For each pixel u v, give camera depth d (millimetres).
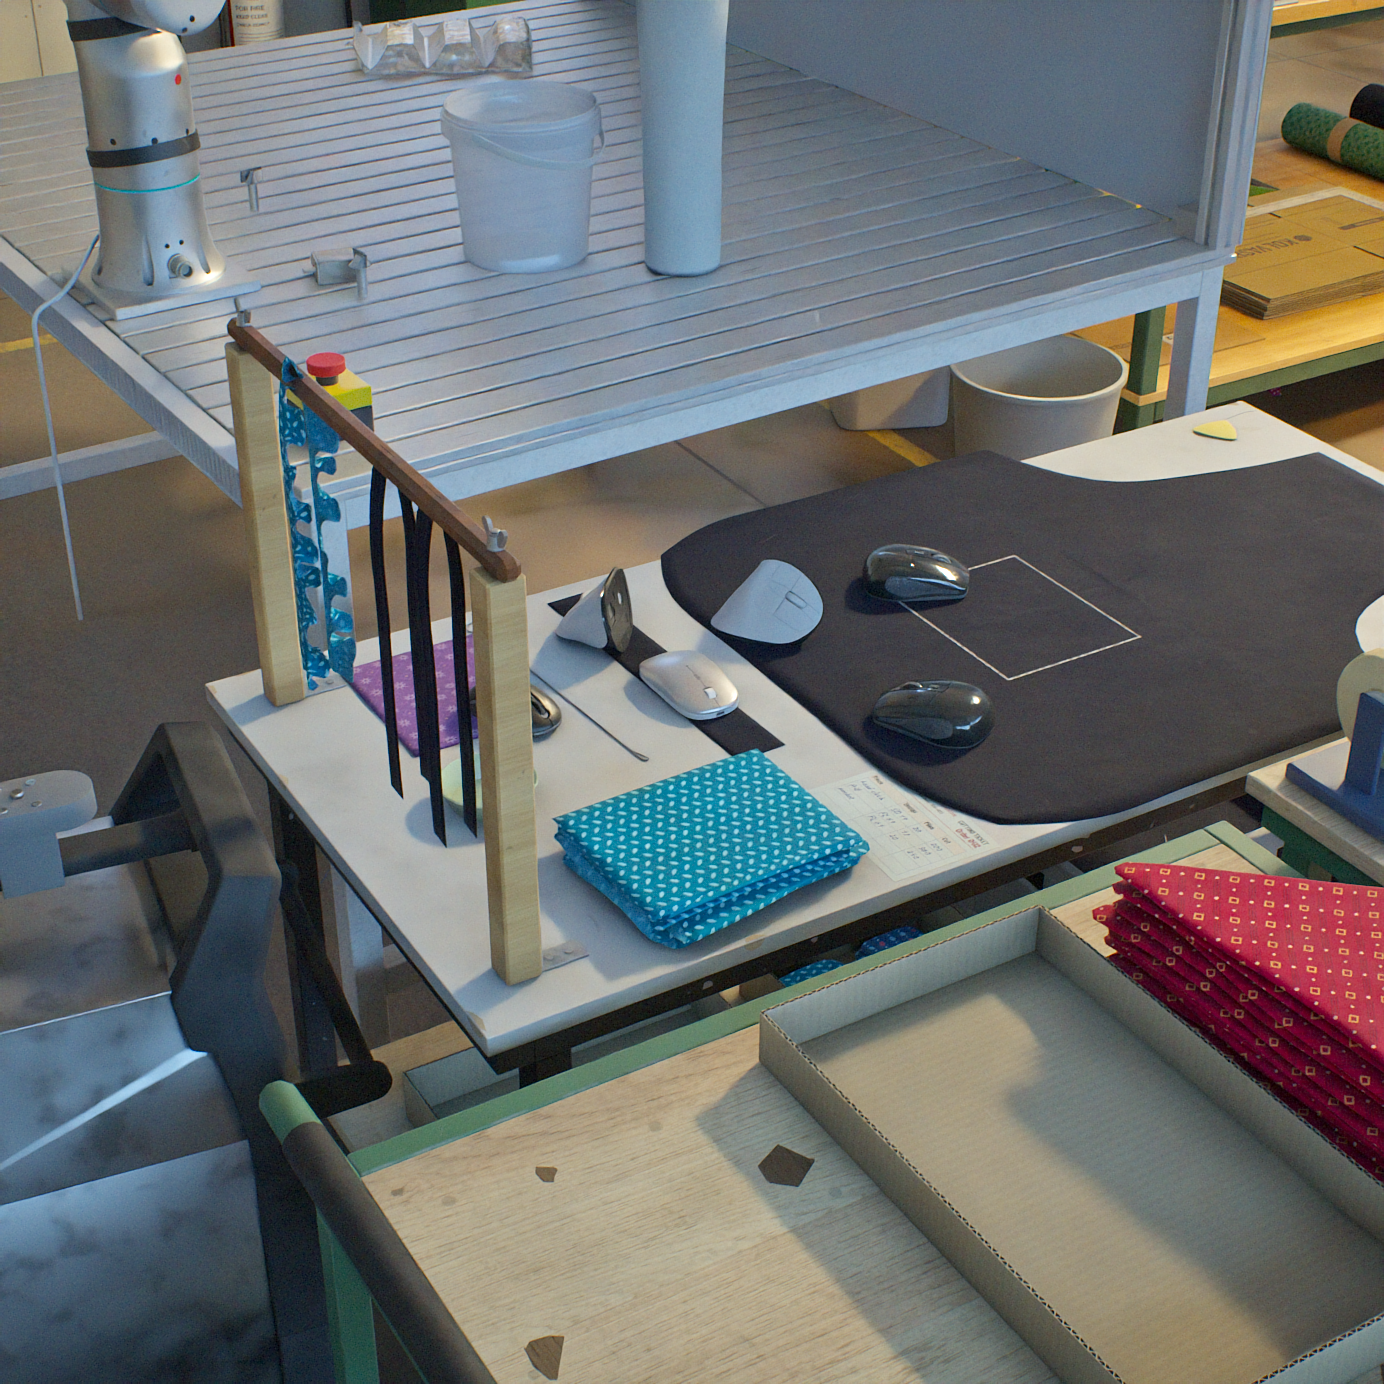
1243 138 2756
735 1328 1369
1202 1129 1517
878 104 3360
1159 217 2925
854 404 4346
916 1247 1428
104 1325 1728
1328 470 2463
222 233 2865
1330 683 2069
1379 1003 1472
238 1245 1742
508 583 1514
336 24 5745
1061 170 3072
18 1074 1611
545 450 2376
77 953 1677
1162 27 2837
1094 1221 1441
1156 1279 1398
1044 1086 1554
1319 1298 1385
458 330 2583
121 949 1681
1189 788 1935
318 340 2556
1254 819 2562
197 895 1721
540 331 2581
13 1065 1608
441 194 3002
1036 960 1676
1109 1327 1365
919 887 1808
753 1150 1505
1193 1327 1364
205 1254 1734
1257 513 2372
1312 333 4217
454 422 2363
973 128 3202
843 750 1970
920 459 4269
